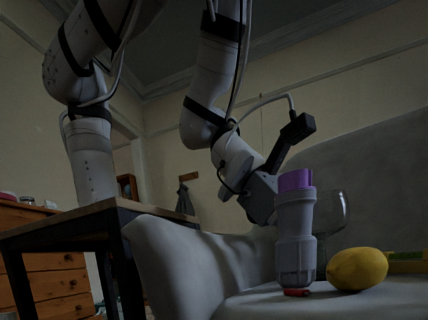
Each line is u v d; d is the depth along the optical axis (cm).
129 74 278.2
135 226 27.0
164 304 27.2
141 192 331.1
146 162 331.6
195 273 29.5
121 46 39.7
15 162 171.5
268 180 42.7
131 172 351.8
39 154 188.3
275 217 41.5
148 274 27.4
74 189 218.7
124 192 342.7
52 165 198.6
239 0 36.2
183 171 325.6
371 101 243.8
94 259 240.0
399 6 221.5
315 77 252.9
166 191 340.6
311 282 36.5
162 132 321.4
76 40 41.6
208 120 46.4
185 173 325.4
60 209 204.9
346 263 26.5
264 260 55.2
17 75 173.7
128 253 39.0
